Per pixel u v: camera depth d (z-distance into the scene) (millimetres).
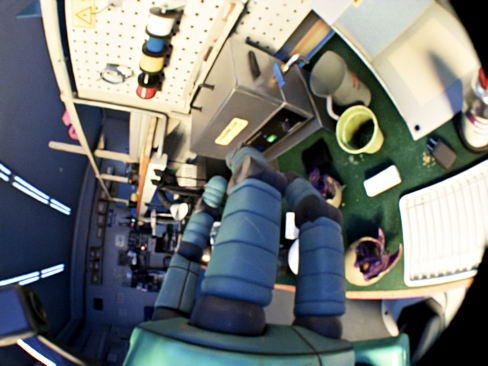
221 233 53
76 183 4244
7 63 1054
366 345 183
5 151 1378
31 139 1938
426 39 144
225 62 348
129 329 3415
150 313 3755
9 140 1430
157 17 317
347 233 331
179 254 108
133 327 3579
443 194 141
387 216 249
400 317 337
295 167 541
